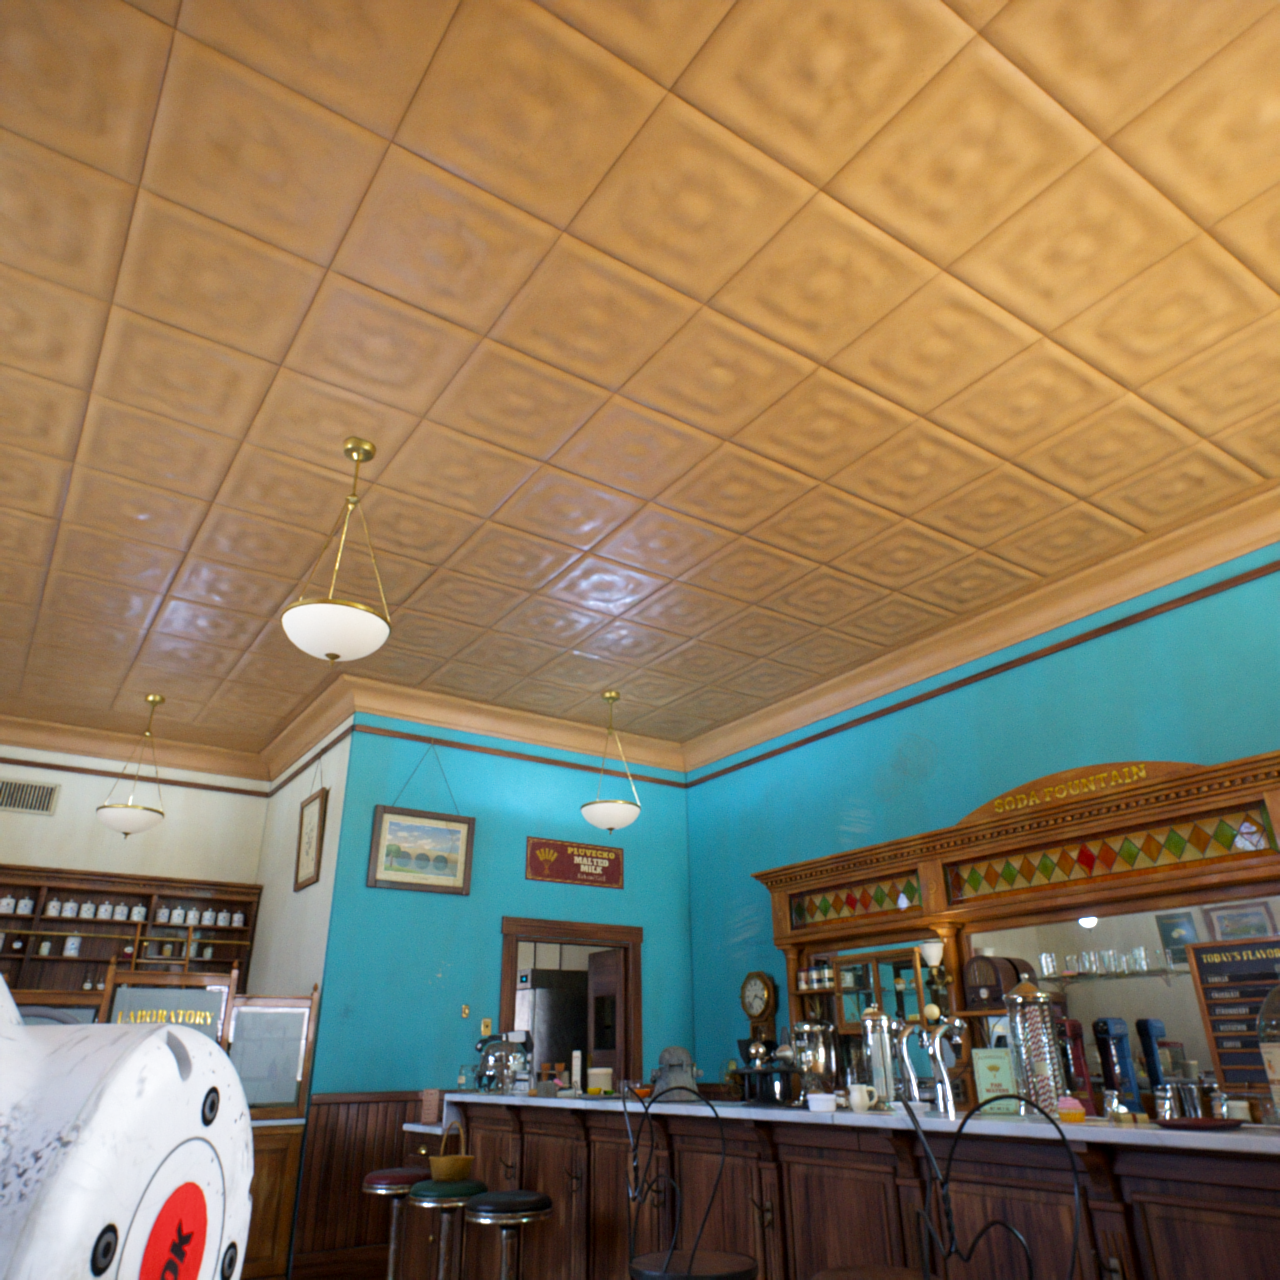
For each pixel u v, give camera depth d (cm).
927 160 296.2
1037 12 255.3
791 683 709.3
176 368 381.7
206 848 821.6
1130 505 484.3
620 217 315.8
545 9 254.0
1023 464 448.0
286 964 703.8
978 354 379.1
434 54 264.9
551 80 271.5
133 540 505.9
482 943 693.0
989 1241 242.4
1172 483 466.0
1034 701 576.7
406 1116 622.6
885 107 279.5
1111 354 378.9
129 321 356.6
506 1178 431.9
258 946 782.0
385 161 295.1
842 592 569.7
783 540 513.0
